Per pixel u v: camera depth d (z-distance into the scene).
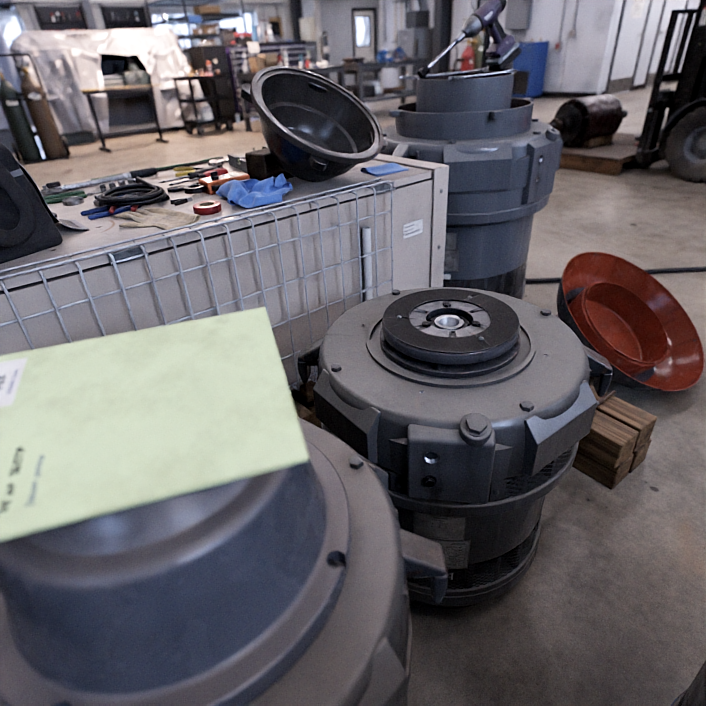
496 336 0.897
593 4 9.056
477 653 1.056
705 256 2.791
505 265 2.015
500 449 0.784
